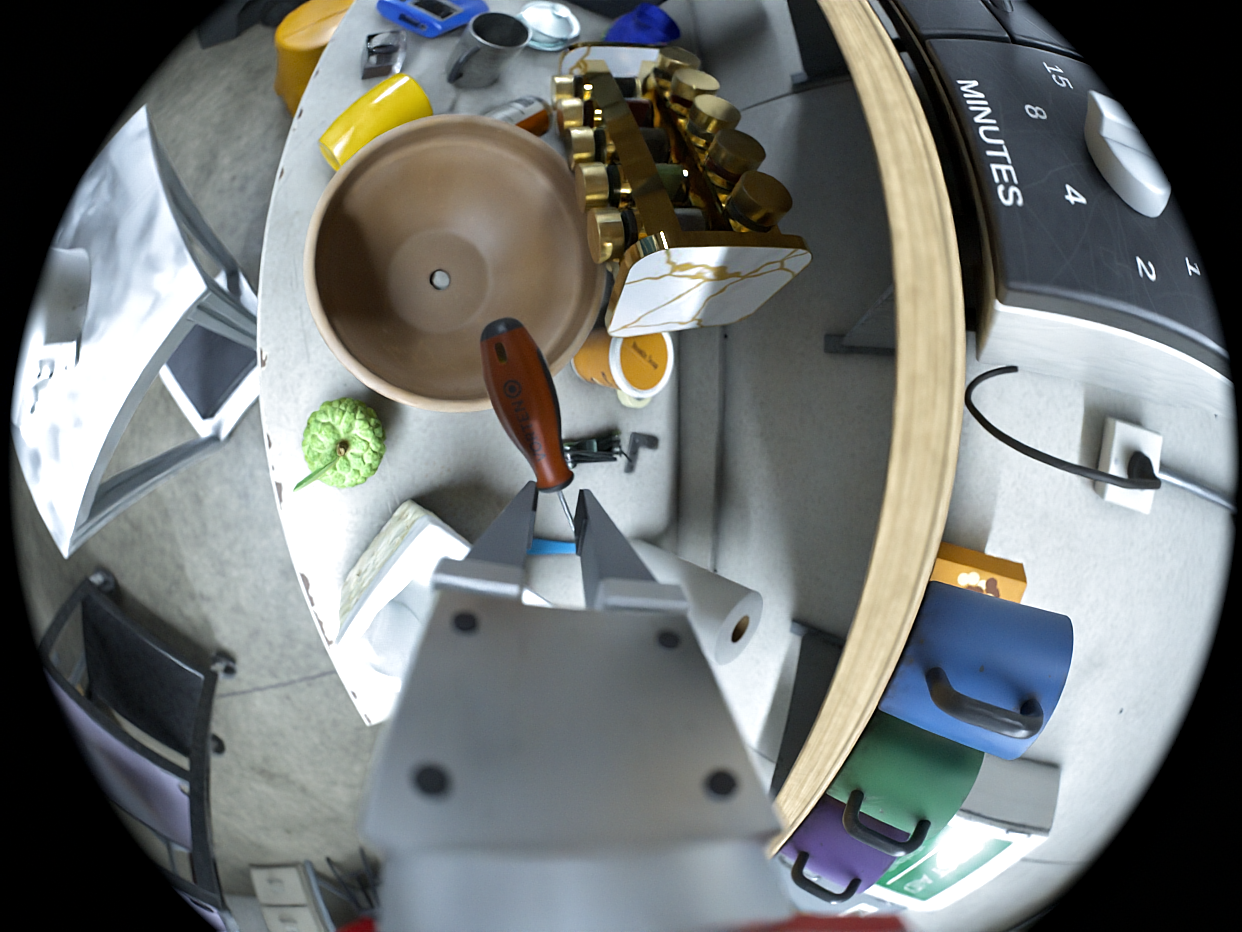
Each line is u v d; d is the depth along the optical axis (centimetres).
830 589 50.0
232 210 54.9
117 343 10.3
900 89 5.0
